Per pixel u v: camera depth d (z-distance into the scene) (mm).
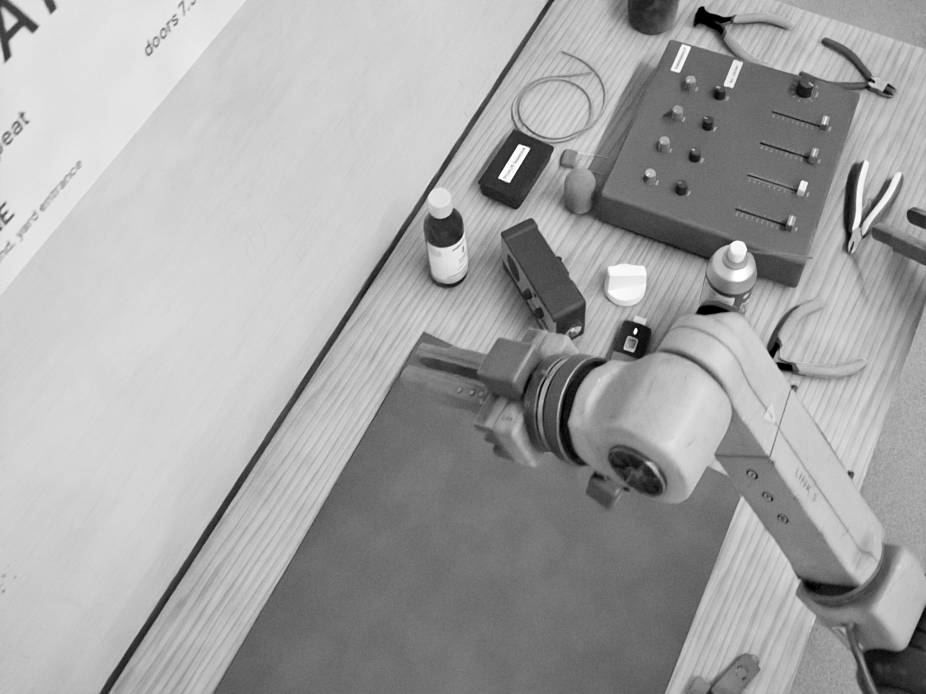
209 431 1033
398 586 1021
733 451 660
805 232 1125
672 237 1177
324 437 1117
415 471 1082
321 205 1072
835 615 696
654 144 1207
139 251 822
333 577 1033
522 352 671
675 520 1028
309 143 1002
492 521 1046
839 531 670
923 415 1985
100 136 728
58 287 751
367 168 1137
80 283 771
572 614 991
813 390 1090
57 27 655
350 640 999
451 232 1119
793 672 949
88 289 782
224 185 896
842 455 1050
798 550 694
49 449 811
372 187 1166
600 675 960
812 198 1146
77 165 717
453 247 1134
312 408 1137
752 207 1148
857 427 1064
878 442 1966
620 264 1181
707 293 1050
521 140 1273
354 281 1216
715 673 955
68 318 774
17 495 796
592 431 617
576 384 646
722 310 651
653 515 1033
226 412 1050
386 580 1026
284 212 1008
